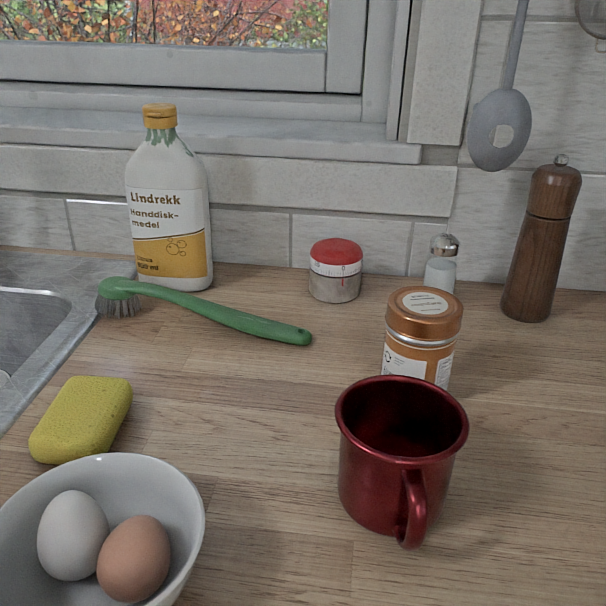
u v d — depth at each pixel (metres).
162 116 0.603
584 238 0.692
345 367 0.573
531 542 0.400
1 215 0.797
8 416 0.500
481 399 0.532
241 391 0.539
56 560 0.342
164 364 0.574
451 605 0.360
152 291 0.626
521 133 0.575
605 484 0.446
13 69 0.839
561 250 0.611
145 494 0.401
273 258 0.767
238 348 0.599
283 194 0.714
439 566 0.383
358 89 0.783
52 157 0.735
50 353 0.584
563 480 0.449
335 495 0.434
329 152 0.677
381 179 0.687
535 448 0.479
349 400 0.415
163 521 0.391
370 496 0.386
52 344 0.597
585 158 0.647
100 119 0.748
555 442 0.485
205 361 0.579
